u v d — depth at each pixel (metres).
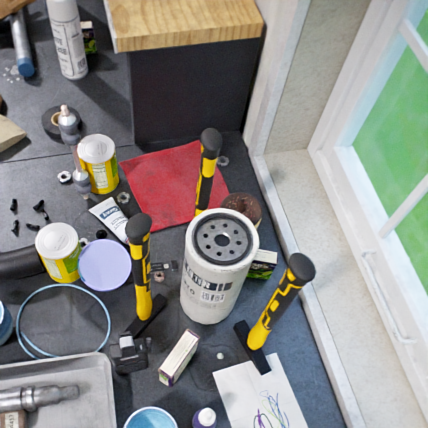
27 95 1.079
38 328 0.819
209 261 0.624
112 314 0.836
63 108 0.725
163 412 0.676
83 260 0.815
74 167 0.987
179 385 0.782
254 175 0.995
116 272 0.822
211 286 0.668
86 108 1.067
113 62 1.141
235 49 0.850
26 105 1.064
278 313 0.620
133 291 0.858
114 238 0.909
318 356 0.814
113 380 0.781
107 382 0.772
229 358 0.806
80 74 1.099
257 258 0.818
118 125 1.046
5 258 0.818
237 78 0.913
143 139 1.013
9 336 0.778
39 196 0.949
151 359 0.800
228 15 0.815
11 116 1.047
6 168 0.979
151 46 0.806
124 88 1.101
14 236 0.903
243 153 1.022
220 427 0.753
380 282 0.824
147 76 0.862
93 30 1.097
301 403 0.775
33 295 0.847
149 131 0.995
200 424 0.700
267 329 0.686
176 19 0.805
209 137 0.596
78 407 0.755
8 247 0.891
